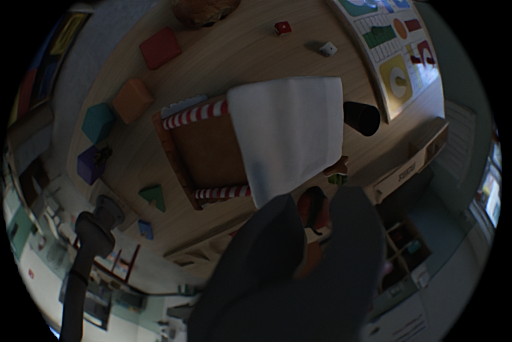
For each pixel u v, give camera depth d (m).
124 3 0.273
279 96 0.100
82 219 0.201
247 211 0.353
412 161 0.252
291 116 0.110
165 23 0.133
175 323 2.110
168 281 2.352
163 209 0.321
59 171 0.898
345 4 0.107
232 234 0.368
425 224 1.059
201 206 0.176
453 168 0.617
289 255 0.103
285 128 0.113
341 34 0.156
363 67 0.187
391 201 0.810
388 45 0.139
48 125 0.487
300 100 0.110
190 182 0.160
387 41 0.134
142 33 0.133
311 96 0.115
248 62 0.191
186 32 0.151
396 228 1.214
